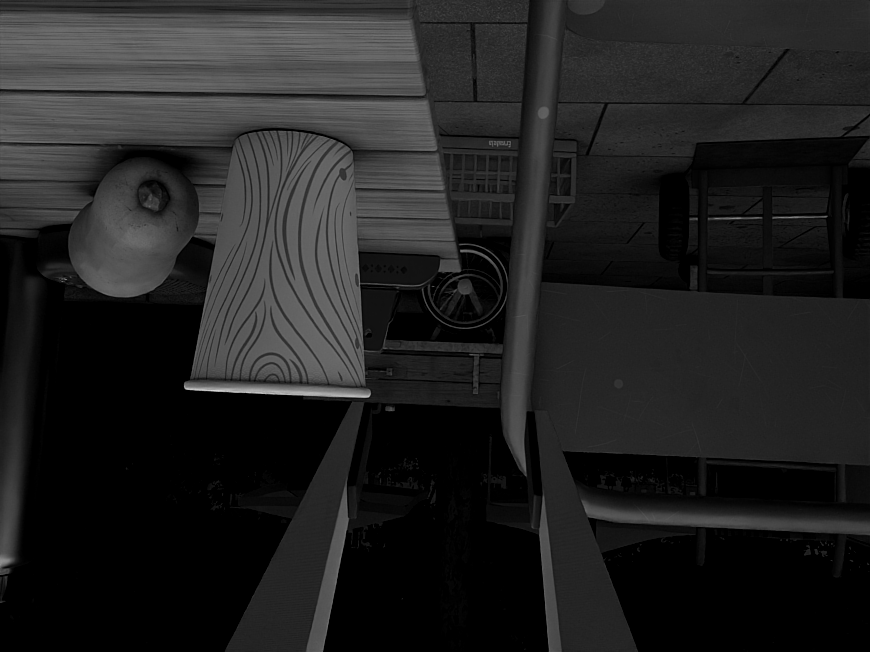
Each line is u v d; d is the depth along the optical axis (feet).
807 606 72.782
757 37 1.883
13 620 79.514
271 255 1.122
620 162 7.823
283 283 1.115
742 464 7.473
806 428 2.010
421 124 1.121
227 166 1.366
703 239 7.712
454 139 7.215
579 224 10.420
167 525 122.558
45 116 1.161
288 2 0.837
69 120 1.173
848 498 12.588
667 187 7.913
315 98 1.053
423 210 1.605
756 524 1.958
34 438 2.068
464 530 23.735
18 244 2.062
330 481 0.606
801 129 6.763
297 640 0.476
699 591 73.696
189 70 0.975
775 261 12.265
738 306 2.043
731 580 79.418
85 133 1.229
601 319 2.000
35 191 1.598
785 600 69.666
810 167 7.637
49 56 0.954
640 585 75.070
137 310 18.529
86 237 1.424
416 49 0.894
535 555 135.095
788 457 2.004
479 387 11.015
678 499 1.968
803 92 6.011
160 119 1.151
